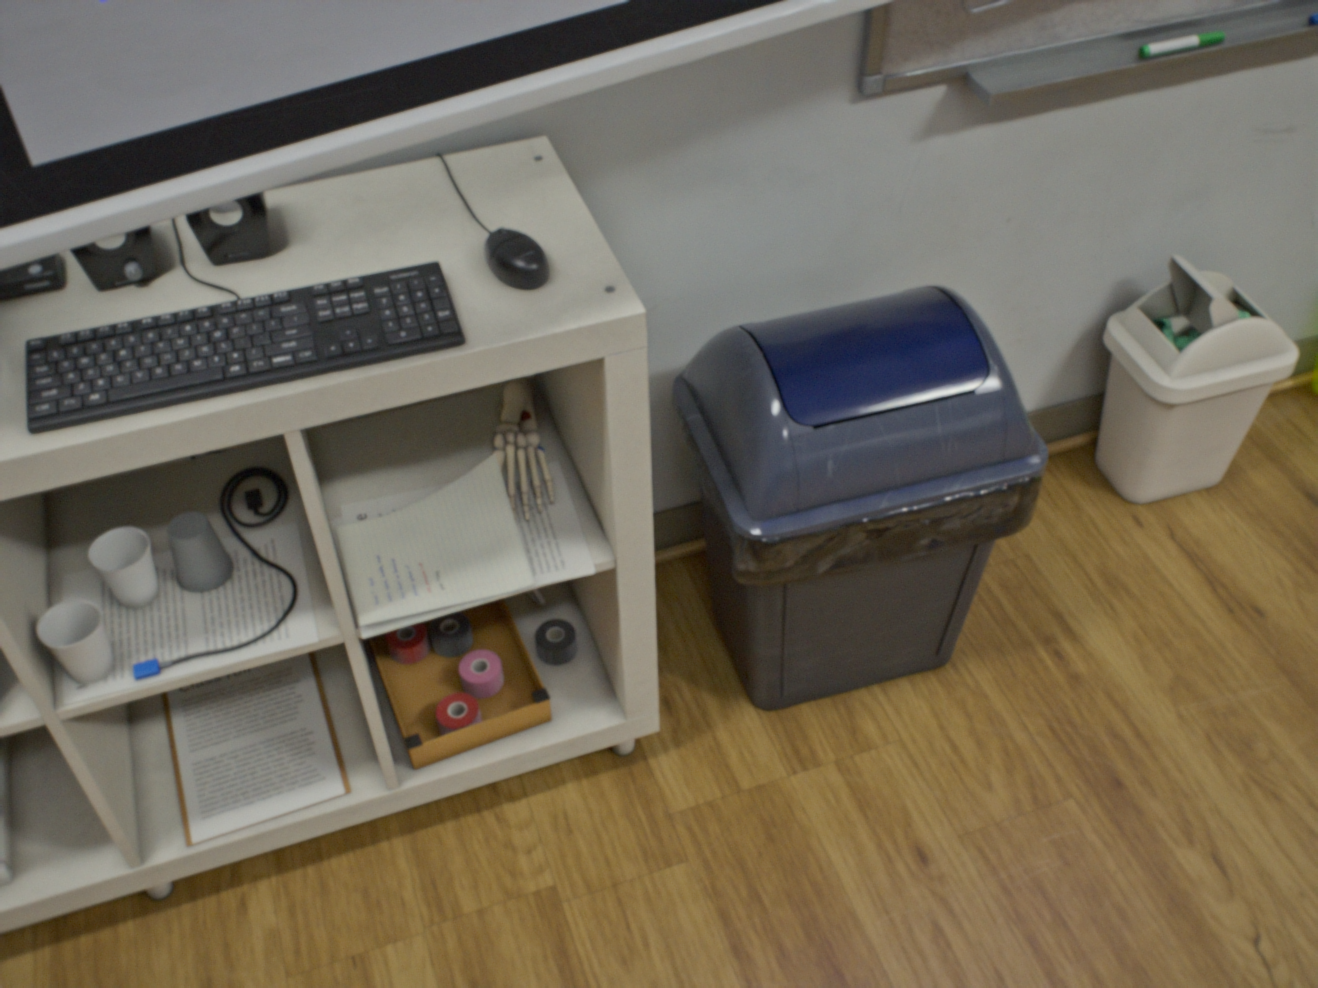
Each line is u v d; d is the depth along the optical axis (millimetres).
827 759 2071
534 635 2087
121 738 1898
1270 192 2293
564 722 1971
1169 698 2141
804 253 2030
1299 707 2125
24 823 1867
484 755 1933
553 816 2009
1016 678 2174
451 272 1516
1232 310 2165
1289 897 1898
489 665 1995
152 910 1912
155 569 1723
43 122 1028
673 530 2340
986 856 1950
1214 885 1912
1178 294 2280
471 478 1777
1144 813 1996
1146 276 2330
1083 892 1908
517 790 2041
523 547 1737
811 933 1871
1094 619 2257
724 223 1940
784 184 1929
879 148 1944
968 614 2269
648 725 1997
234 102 1096
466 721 1925
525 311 1463
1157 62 1901
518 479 1826
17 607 1524
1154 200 2210
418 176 1658
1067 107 2013
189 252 1552
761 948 1857
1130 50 1946
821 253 2041
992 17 1841
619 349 1484
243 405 1364
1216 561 2344
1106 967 1830
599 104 1741
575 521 1769
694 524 2348
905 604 2013
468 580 1696
